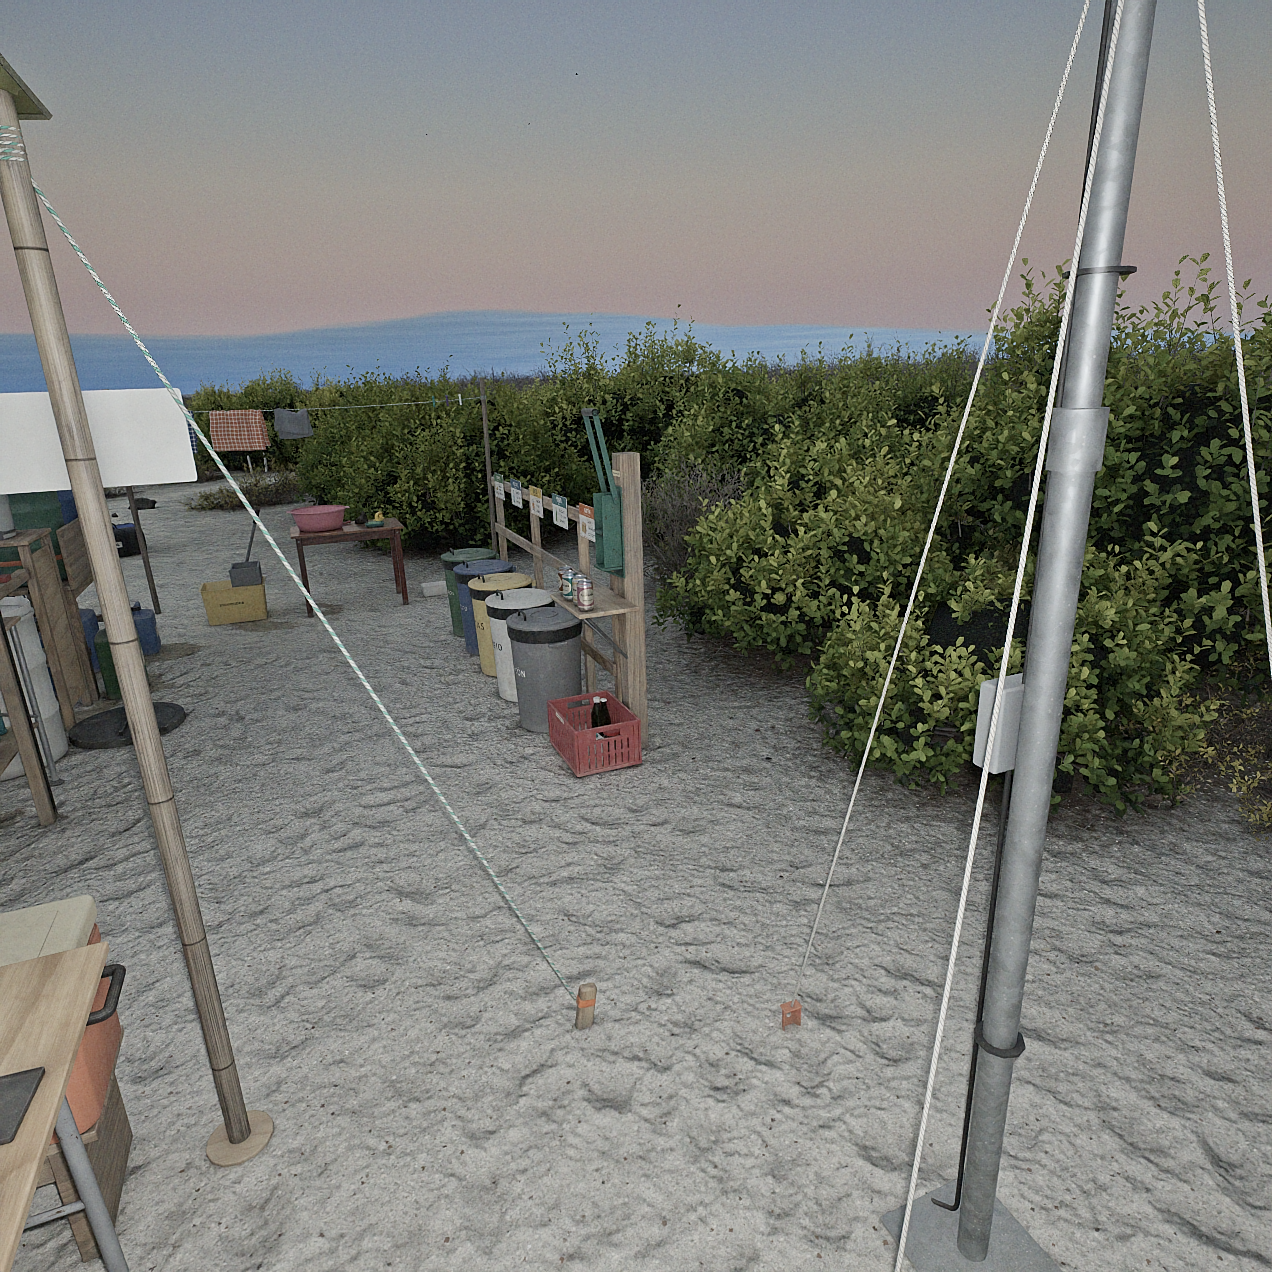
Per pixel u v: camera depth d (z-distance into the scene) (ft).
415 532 25.963
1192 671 11.795
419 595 21.686
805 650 13.924
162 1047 6.851
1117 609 10.548
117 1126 5.723
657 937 7.990
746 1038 6.727
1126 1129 5.806
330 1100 6.278
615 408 31.695
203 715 14.000
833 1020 6.883
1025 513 13.695
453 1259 5.099
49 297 4.182
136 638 4.802
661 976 7.464
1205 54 3.063
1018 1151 5.671
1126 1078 6.221
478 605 14.977
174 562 27.254
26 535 13.053
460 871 9.201
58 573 13.930
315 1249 5.188
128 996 7.452
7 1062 3.441
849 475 15.095
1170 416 14.107
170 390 4.537
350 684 15.238
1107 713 10.100
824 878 8.834
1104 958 7.491
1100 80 3.201
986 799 10.343
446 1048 6.735
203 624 19.644
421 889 8.895
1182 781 10.433
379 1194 5.529
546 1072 6.464
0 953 4.884
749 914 8.284
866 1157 5.667
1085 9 3.214
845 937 7.894
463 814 10.433
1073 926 7.935
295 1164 5.766
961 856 9.146
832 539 13.791
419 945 7.997
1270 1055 6.381
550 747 12.276
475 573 15.965
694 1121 5.990
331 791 11.161
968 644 11.025
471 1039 6.818
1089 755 9.525
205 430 59.333
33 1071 3.368
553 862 9.311
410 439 28.219
